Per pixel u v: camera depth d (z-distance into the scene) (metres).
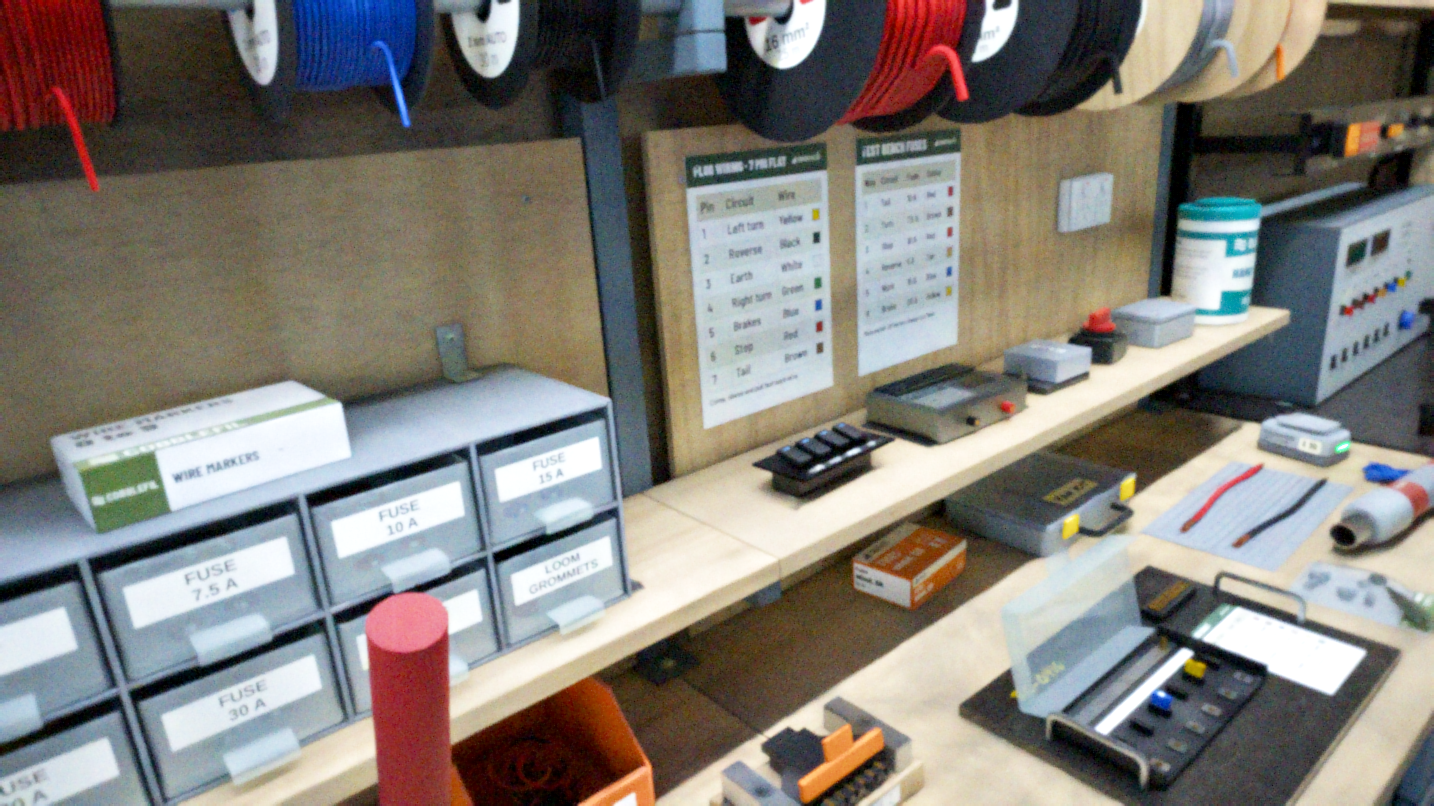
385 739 0.340
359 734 0.609
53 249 0.604
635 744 0.788
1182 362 1.287
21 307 0.599
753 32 0.814
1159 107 1.544
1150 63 1.087
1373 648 0.949
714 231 0.965
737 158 0.965
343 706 0.619
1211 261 1.437
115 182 0.619
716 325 0.993
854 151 1.082
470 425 0.665
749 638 1.062
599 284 0.889
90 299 0.623
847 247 1.107
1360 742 0.835
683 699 0.960
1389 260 1.785
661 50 0.735
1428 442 1.483
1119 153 1.487
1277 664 0.933
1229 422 1.624
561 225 0.847
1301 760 0.802
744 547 0.831
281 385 0.653
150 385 0.656
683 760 0.870
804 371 1.099
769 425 1.081
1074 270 1.469
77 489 0.529
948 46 0.798
